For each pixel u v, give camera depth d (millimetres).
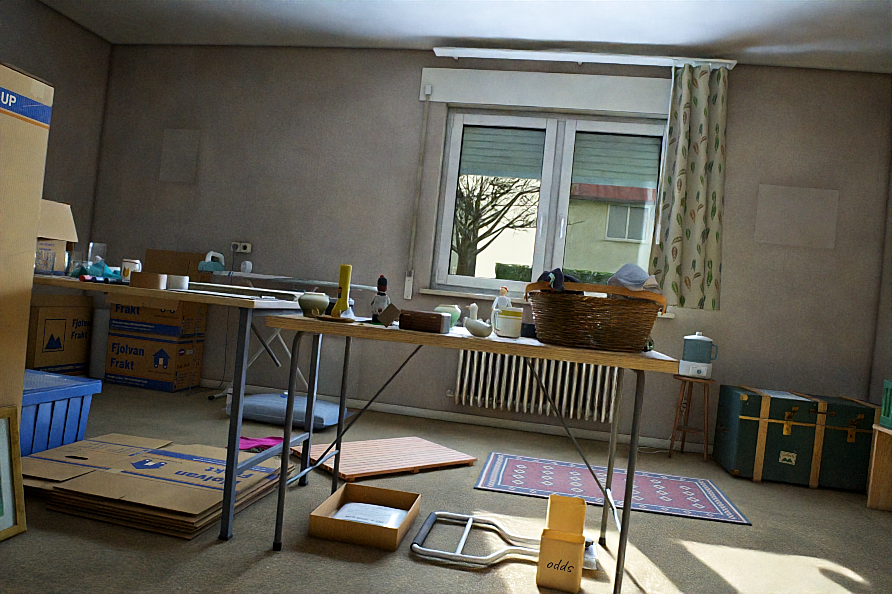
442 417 4399
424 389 4436
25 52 4098
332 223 4568
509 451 3651
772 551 2365
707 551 2311
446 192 4510
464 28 4052
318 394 4567
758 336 4068
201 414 3772
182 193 4775
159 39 4725
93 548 1813
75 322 4531
